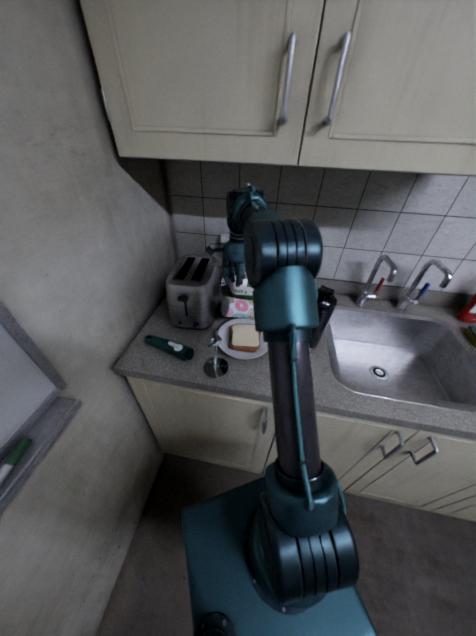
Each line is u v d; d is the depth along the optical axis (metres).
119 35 0.460
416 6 0.376
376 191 0.789
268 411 0.722
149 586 0.945
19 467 0.415
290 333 0.324
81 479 0.663
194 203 0.925
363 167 0.522
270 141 0.523
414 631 0.878
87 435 0.663
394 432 0.694
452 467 0.764
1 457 0.418
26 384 0.451
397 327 0.968
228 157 0.557
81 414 0.628
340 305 0.991
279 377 0.336
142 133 0.558
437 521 1.129
